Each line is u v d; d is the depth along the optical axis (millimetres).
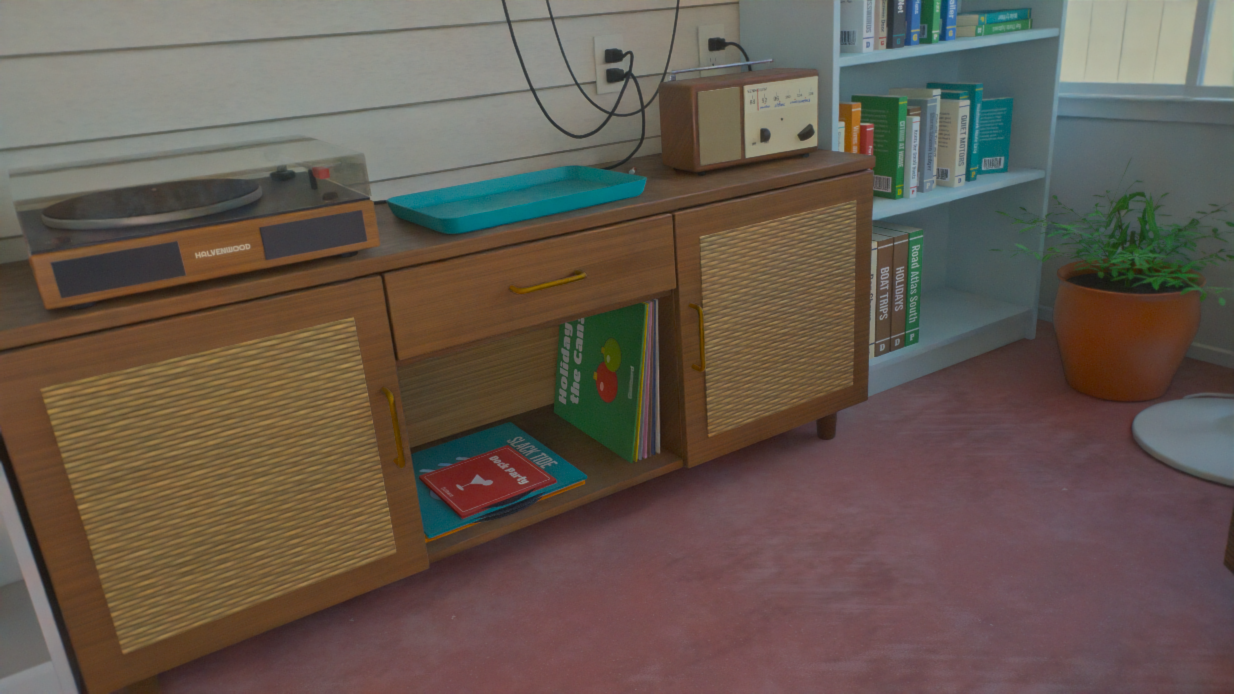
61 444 1177
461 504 1638
